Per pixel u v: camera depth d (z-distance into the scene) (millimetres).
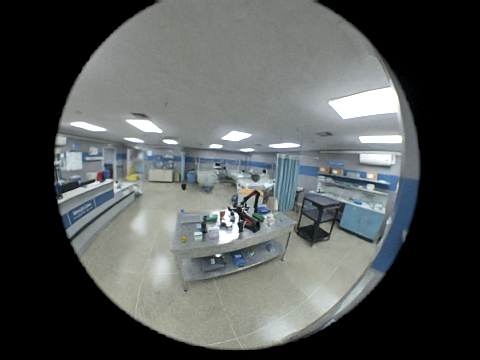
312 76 672
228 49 548
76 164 1858
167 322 411
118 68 481
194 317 586
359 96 648
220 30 395
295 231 2499
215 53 583
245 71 767
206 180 5632
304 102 1101
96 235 1086
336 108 1014
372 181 1796
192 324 486
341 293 647
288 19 271
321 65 528
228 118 1935
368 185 1933
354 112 942
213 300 869
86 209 976
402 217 128
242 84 952
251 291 1037
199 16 283
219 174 8280
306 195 4078
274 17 279
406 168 140
